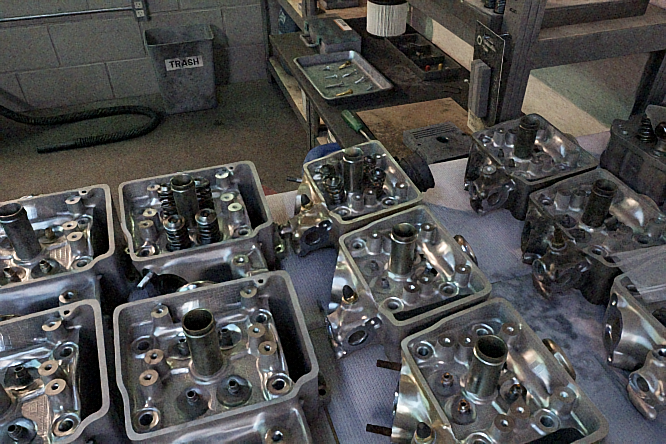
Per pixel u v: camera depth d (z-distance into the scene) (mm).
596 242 675
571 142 811
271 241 685
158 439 455
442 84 1582
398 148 1287
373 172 738
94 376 570
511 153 833
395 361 592
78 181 2225
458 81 1598
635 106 1079
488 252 737
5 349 524
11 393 490
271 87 2924
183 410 485
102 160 2351
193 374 505
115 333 517
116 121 2628
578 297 671
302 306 661
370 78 1605
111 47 2658
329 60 1701
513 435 469
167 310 542
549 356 505
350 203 741
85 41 2605
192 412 484
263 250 687
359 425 537
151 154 2388
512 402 500
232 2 2711
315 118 2171
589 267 644
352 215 711
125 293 667
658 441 523
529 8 816
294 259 727
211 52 2543
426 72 1577
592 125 1223
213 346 487
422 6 1118
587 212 686
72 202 685
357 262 648
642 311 570
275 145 2446
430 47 1756
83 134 2529
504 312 559
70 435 458
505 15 857
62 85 2692
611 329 609
